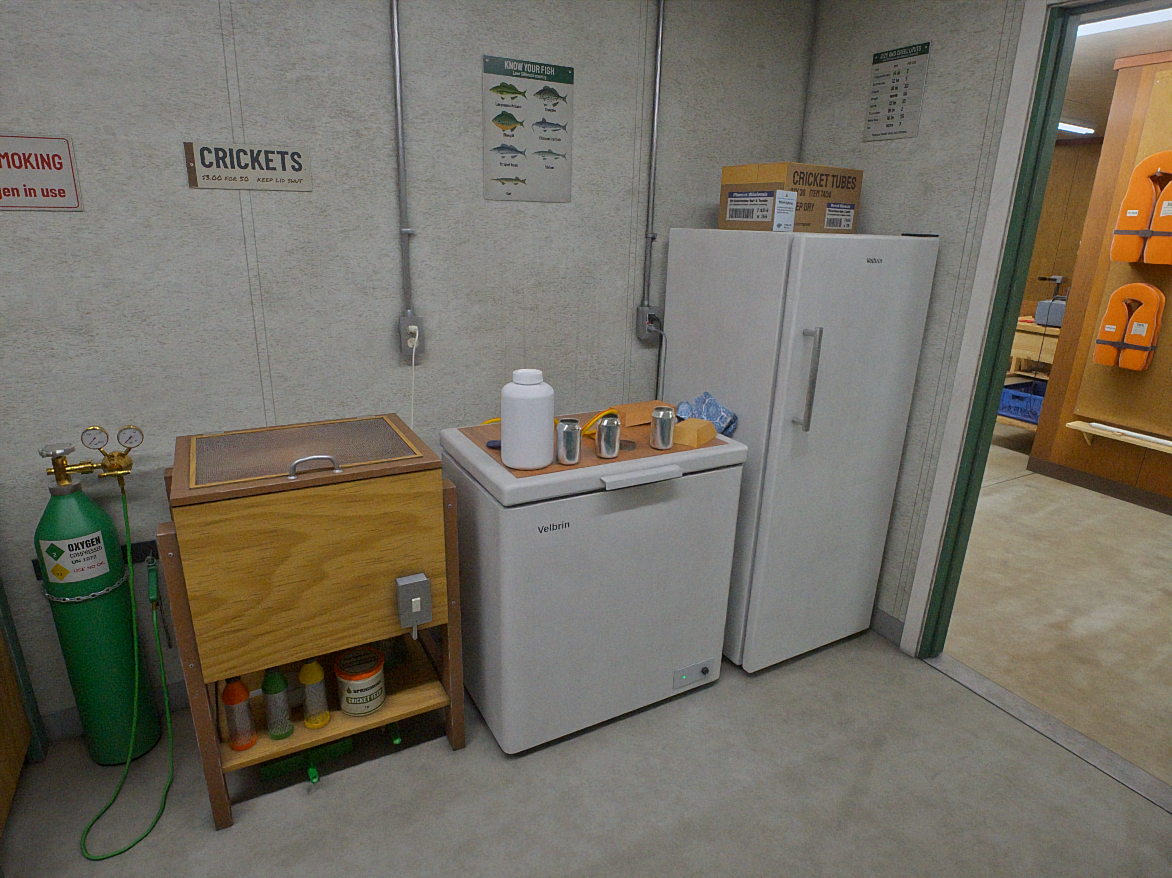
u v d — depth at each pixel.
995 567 3.075
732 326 2.100
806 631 2.328
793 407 1.974
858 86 2.318
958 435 2.151
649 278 2.394
